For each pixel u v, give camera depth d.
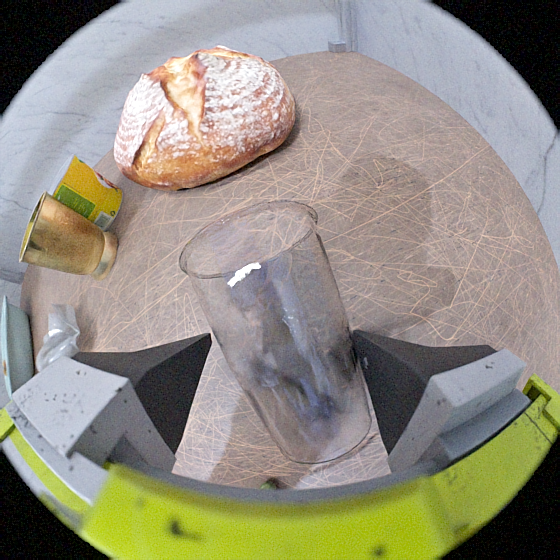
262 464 0.116
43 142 0.148
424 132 0.145
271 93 0.114
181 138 0.117
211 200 0.174
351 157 0.154
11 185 0.141
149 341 0.158
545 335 0.070
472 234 0.117
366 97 0.171
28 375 0.202
